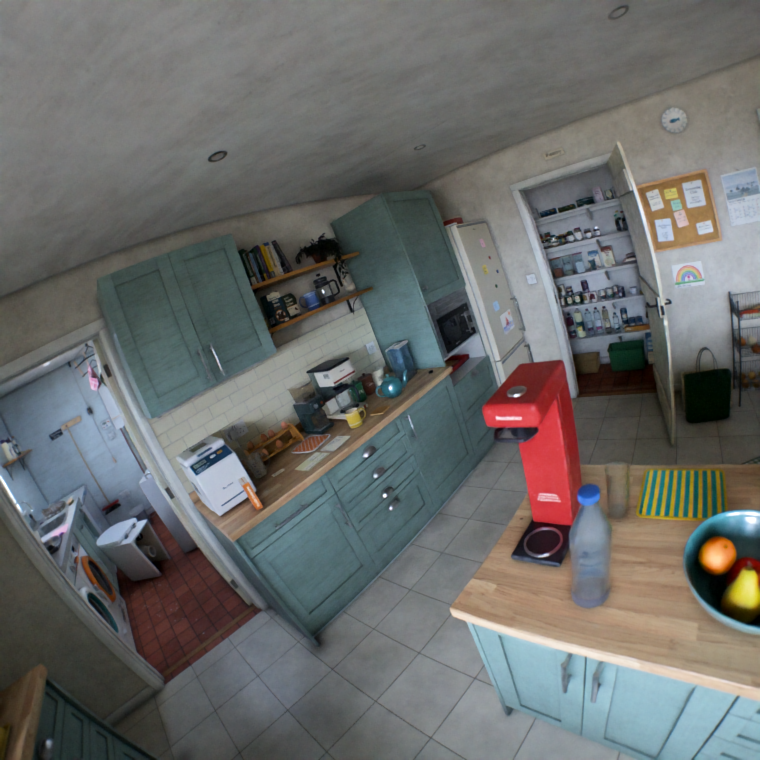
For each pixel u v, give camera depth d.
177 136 0.921
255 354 1.852
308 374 2.437
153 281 1.483
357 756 0.934
